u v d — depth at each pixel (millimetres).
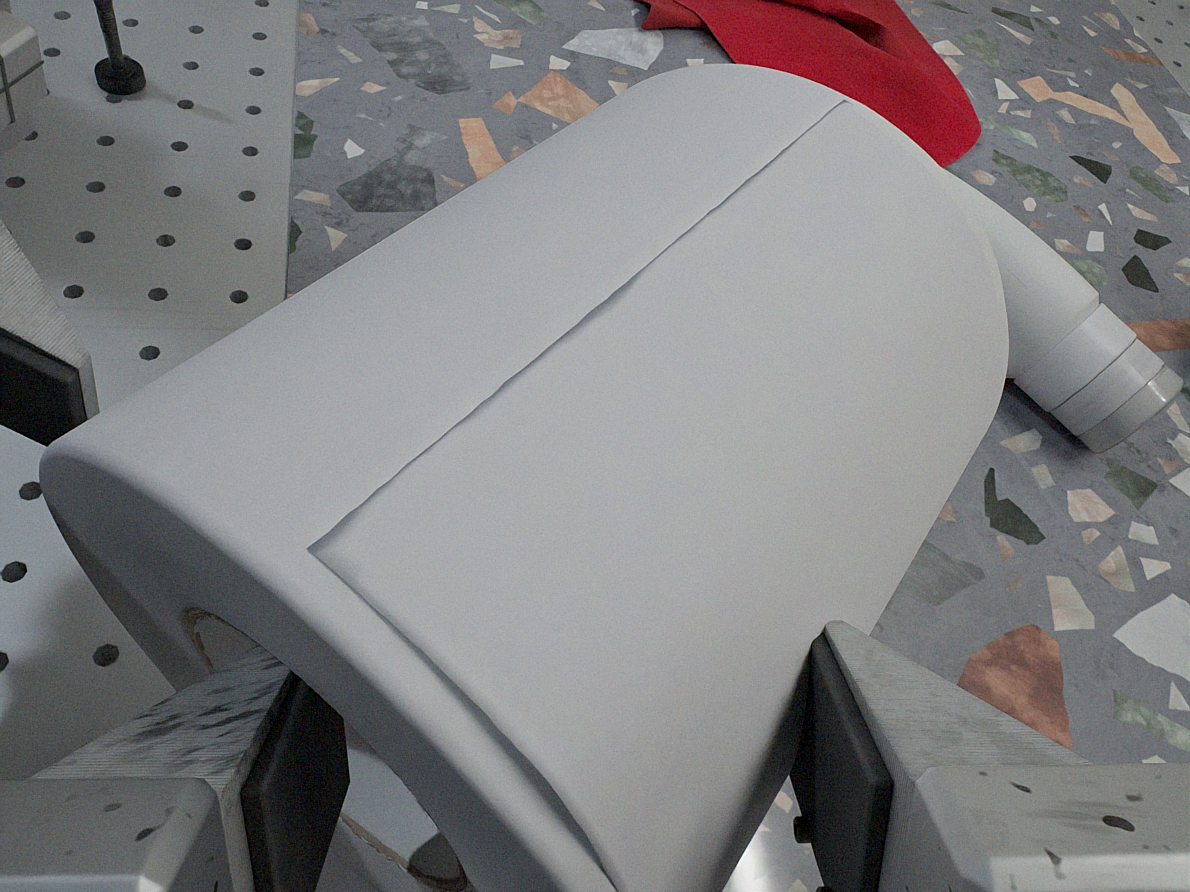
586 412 85
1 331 104
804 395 98
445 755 68
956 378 121
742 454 91
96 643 239
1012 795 66
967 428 128
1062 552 329
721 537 86
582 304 93
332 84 385
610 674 75
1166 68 580
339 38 404
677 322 95
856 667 90
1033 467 351
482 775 68
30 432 117
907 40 520
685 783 80
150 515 78
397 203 353
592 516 79
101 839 61
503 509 77
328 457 77
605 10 467
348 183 354
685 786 80
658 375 90
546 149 124
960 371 122
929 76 495
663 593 80
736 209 108
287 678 88
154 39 379
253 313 311
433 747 68
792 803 254
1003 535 328
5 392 111
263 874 78
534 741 69
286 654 82
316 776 90
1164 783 68
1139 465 365
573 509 79
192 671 120
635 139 119
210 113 362
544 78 422
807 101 127
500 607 72
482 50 423
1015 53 544
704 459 88
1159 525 348
